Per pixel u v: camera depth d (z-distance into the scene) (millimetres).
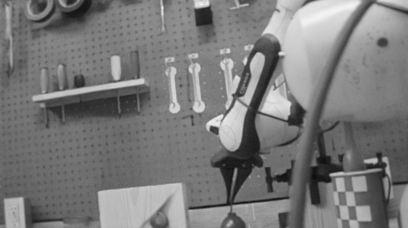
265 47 685
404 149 1110
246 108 733
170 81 1208
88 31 1315
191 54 1247
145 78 1260
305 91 294
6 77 1340
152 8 1291
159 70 1256
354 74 268
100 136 1255
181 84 1239
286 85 1189
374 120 299
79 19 1327
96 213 1222
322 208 755
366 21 263
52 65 1318
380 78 263
